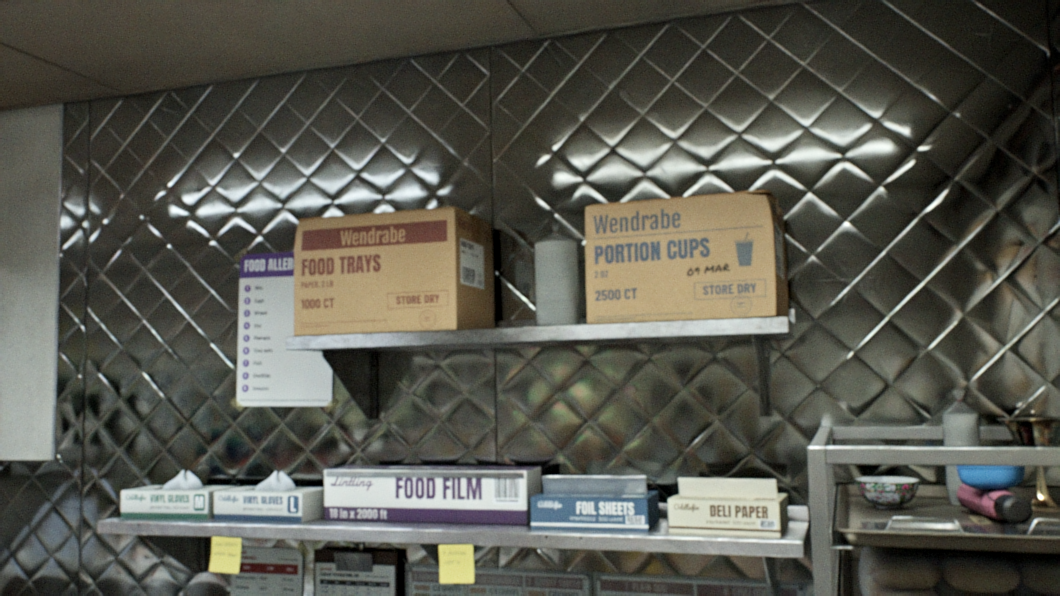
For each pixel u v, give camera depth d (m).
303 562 2.438
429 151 2.417
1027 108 1.995
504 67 2.371
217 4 2.114
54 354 2.735
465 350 2.344
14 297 2.798
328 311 2.153
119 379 2.661
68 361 2.720
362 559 2.346
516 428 2.287
